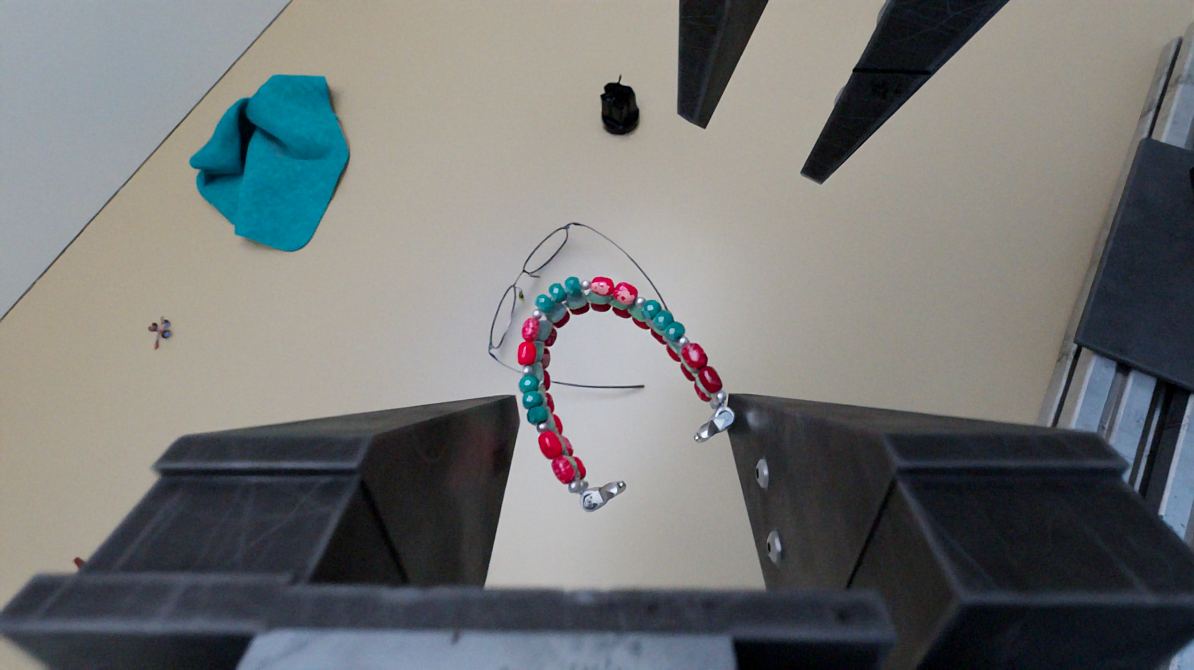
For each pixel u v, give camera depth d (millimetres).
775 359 432
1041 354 411
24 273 527
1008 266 437
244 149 563
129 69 528
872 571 66
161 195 557
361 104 570
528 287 477
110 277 530
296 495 61
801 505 91
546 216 499
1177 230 385
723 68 115
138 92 543
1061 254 436
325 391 465
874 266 449
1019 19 516
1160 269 377
